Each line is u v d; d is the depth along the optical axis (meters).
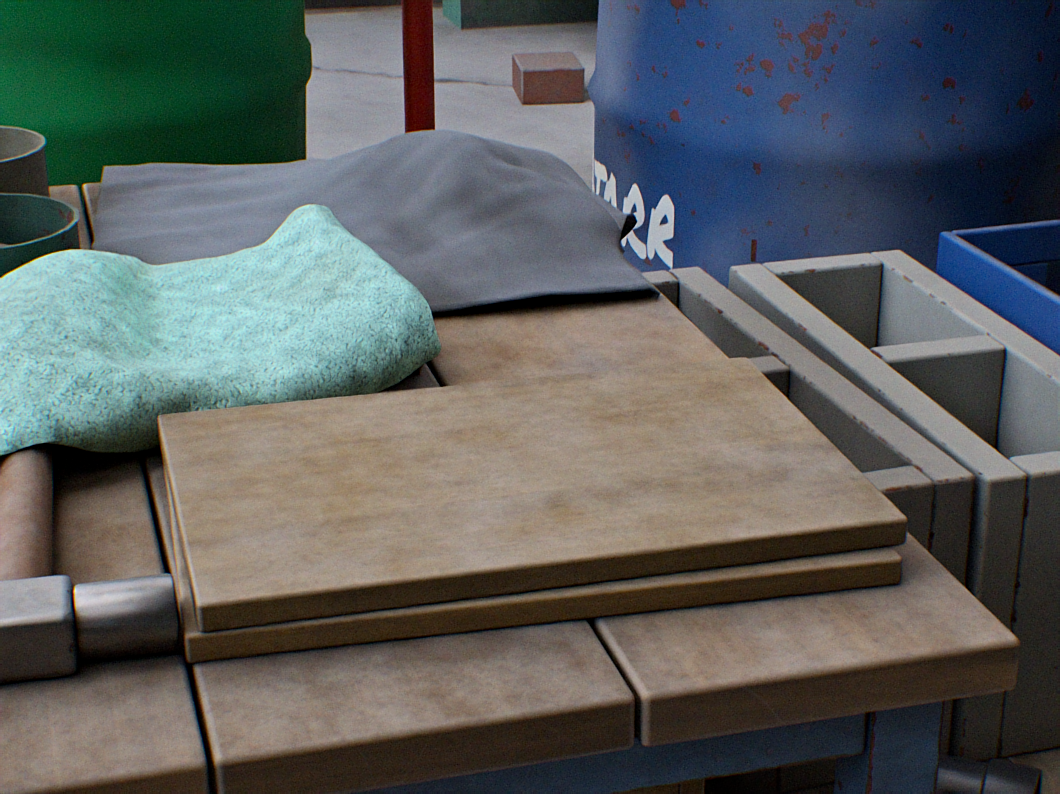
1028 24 1.579
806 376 1.215
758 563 0.721
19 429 0.790
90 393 0.814
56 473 0.825
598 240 1.060
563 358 0.949
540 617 0.701
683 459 0.780
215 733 0.636
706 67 1.599
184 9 1.546
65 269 0.908
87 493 0.807
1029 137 1.612
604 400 0.837
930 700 0.692
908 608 0.714
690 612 0.711
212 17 1.567
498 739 0.648
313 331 0.889
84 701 0.654
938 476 1.076
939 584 0.731
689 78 1.614
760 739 0.701
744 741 0.699
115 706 0.651
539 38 3.624
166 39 1.542
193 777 0.621
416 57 1.775
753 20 1.562
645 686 0.663
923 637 0.694
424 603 0.691
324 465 0.775
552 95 3.145
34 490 0.757
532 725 0.650
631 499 0.745
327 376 0.870
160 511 0.792
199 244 1.101
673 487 0.755
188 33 1.555
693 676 0.669
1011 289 1.367
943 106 1.571
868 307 1.435
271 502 0.743
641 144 1.679
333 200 1.141
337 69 3.387
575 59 3.188
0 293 0.896
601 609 0.705
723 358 0.949
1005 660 0.694
